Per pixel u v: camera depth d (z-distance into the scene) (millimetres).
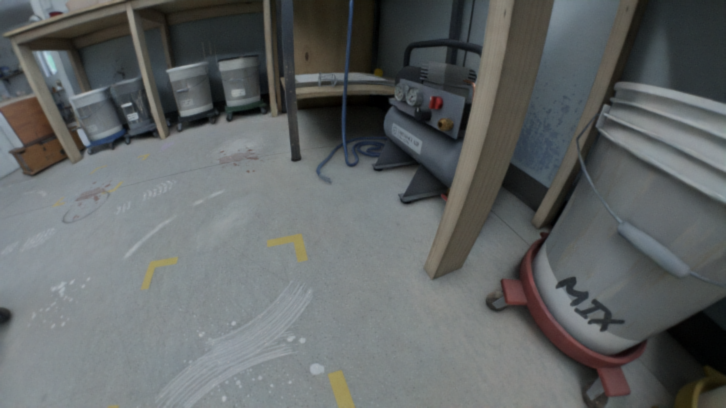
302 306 397
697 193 95
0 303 214
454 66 471
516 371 282
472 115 275
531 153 650
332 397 268
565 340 236
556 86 497
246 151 962
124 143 1193
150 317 320
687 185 102
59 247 398
